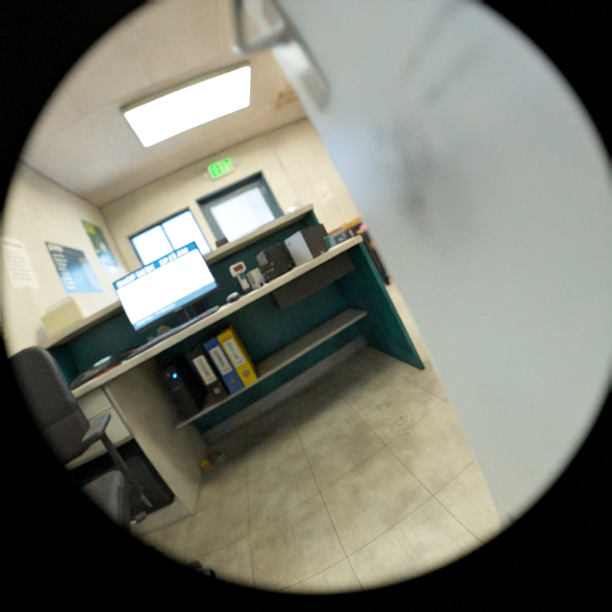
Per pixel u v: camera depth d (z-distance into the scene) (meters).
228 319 1.774
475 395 0.299
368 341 1.961
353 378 1.669
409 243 0.280
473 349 0.262
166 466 1.137
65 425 0.786
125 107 2.039
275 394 1.821
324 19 0.213
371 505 0.803
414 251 0.278
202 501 1.185
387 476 0.884
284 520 0.894
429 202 0.221
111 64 1.591
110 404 1.045
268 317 1.835
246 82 2.499
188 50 1.872
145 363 1.503
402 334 1.384
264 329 1.825
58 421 0.780
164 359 1.668
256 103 3.032
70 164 2.259
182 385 1.428
